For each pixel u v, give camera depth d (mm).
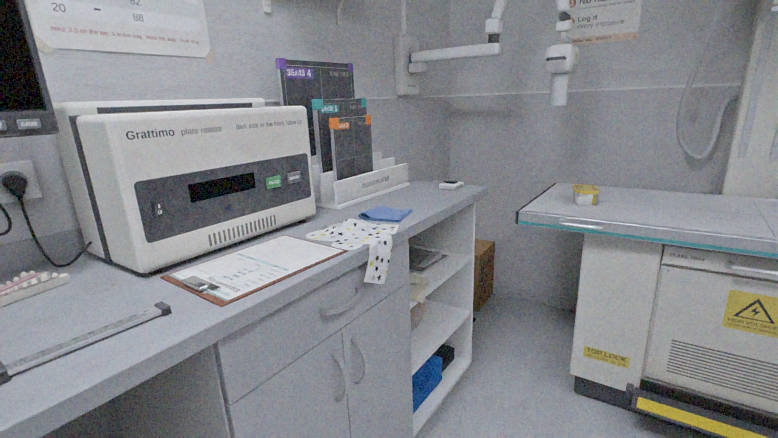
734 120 1753
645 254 1439
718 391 1427
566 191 1890
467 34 2361
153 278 842
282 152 1071
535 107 2255
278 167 1067
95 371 548
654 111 1960
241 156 971
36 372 551
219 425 782
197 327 648
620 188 1905
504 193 2483
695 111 1874
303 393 901
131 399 1033
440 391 1636
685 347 1448
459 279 1734
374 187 1471
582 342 1649
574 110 2151
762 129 1646
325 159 1393
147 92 1101
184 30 1156
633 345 1542
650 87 1941
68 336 636
